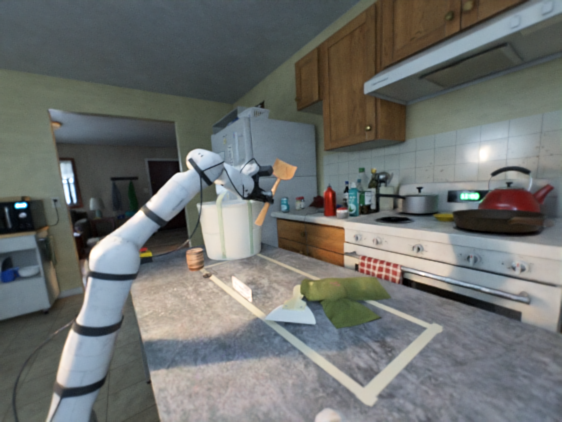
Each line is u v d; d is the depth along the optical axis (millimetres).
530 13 736
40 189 2439
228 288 842
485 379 406
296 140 2038
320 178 2228
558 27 799
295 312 629
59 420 464
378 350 491
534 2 759
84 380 474
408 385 404
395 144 1592
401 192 1528
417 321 580
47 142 2439
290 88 2413
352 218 1306
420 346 494
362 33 1358
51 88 2422
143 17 1690
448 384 401
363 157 1811
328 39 1555
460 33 1006
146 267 1141
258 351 511
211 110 3386
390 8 1206
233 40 2021
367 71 1357
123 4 1563
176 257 1281
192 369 472
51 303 2281
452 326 553
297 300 684
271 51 2224
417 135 1470
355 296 714
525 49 932
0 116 2239
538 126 1049
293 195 2071
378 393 393
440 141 1371
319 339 537
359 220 1227
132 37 1898
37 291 2175
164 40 1961
